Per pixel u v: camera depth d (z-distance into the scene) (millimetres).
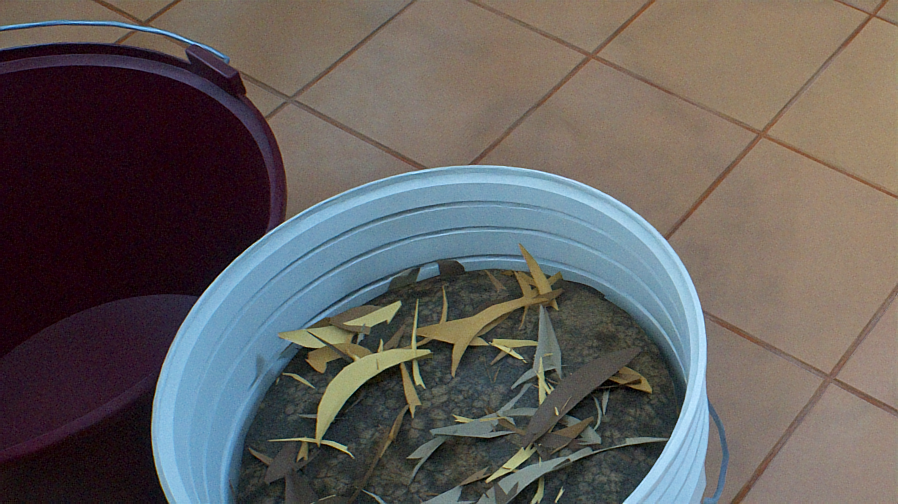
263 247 882
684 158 1306
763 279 1216
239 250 1129
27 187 1101
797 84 1373
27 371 1135
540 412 867
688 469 833
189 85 1044
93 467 888
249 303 881
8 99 1059
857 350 1169
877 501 1078
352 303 954
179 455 793
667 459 782
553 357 902
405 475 846
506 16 1432
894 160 1310
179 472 781
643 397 895
